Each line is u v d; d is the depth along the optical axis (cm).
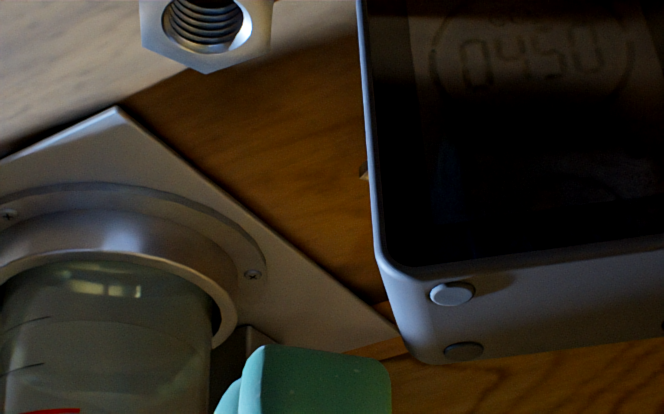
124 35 23.7
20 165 27.1
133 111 26.2
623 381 35.1
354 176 29.3
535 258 16.1
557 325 18.2
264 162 28.5
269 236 30.9
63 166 27.2
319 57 24.7
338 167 28.9
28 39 23.6
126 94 25.6
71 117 26.3
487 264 16.2
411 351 19.5
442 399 38.8
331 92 25.9
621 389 35.0
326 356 9.5
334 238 32.3
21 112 26.0
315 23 23.6
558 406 36.0
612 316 17.9
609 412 34.8
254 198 30.1
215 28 22.5
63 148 26.5
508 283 16.6
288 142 27.7
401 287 16.8
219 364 35.9
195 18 22.5
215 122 26.8
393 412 39.7
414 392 39.6
